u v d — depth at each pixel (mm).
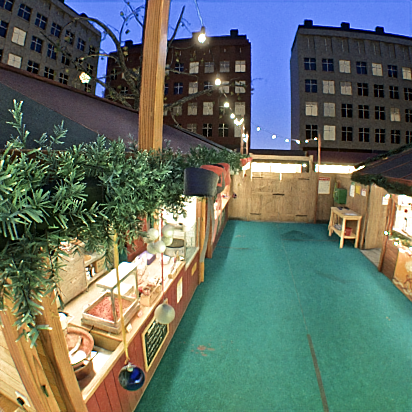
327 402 1608
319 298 3585
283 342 2612
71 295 3171
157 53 615
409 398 1359
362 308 3124
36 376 719
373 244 5450
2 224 157
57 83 1959
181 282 3106
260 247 6124
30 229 205
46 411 701
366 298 3383
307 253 5607
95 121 897
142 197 451
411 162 3328
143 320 1903
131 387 512
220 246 6197
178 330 2882
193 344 2617
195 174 454
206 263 5133
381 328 2564
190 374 2116
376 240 5435
